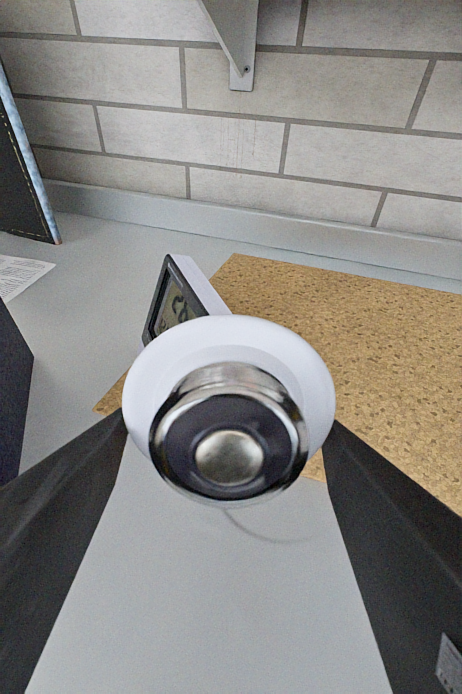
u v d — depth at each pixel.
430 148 0.364
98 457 0.077
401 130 0.361
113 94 0.425
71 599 0.180
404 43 0.317
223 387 0.059
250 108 0.390
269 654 0.167
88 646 0.167
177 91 0.401
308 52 0.341
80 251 0.463
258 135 0.407
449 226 0.411
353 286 0.410
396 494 0.067
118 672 0.161
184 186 0.480
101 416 0.267
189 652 0.166
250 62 0.358
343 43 0.329
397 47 0.320
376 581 0.069
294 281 0.414
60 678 0.159
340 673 0.163
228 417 0.056
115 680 0.159
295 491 0.228
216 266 0.443
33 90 0.452
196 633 0.172
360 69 0.338
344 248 0.455
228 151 0.430
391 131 0.365
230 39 0.321
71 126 0.470
